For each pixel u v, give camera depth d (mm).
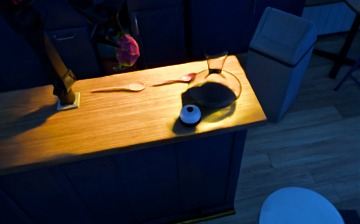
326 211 1291
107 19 895
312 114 2556
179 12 2473
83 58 2598
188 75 1338
